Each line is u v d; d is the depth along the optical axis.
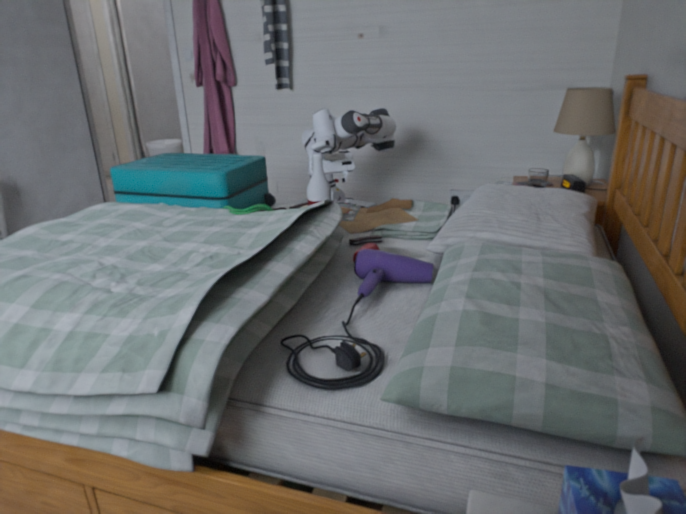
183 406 0.810
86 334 0.957
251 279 1.077
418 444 0.838
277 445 0.935
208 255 1.300
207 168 1.863
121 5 4.838
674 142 1.170
